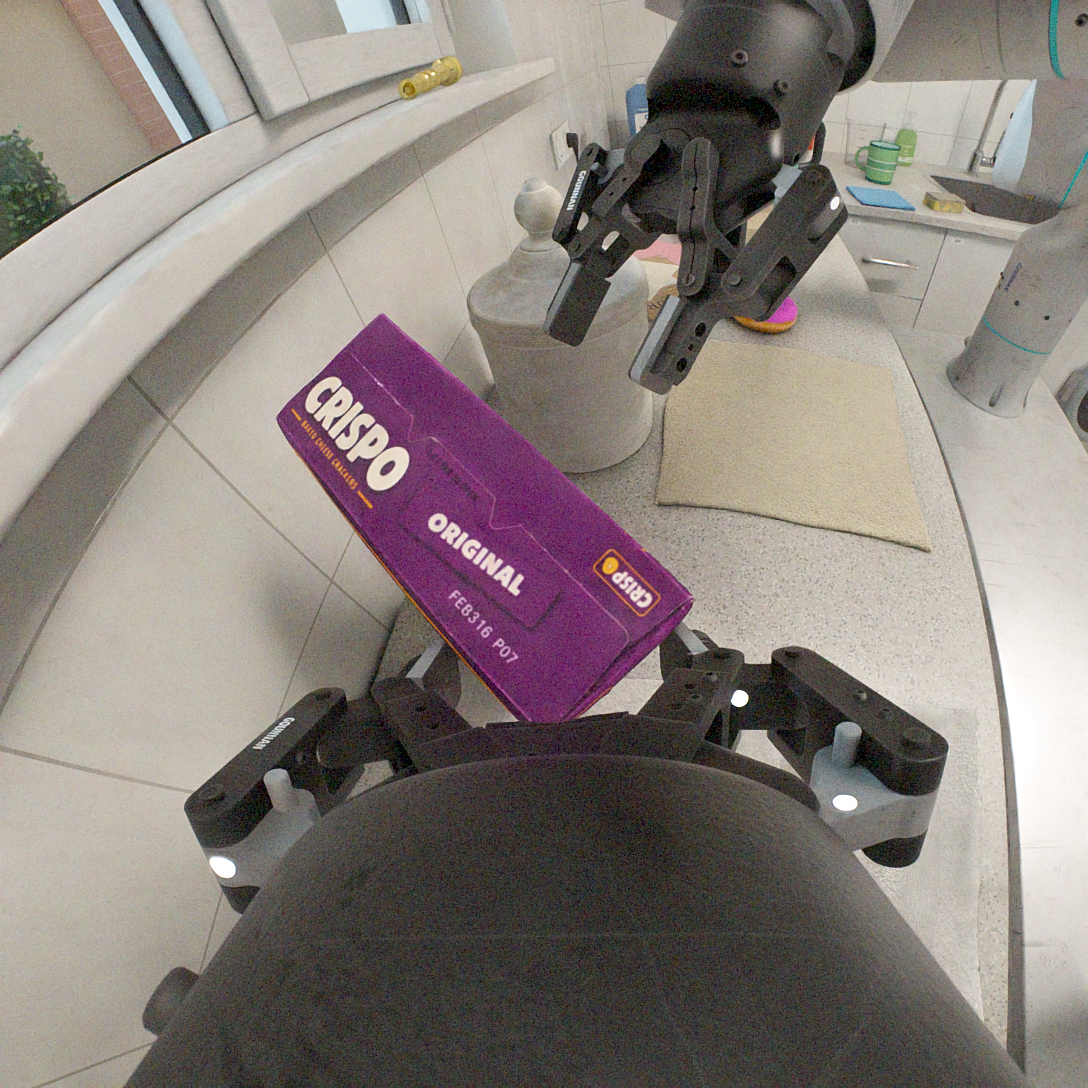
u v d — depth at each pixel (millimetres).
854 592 393
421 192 418
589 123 1038
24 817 140
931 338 659
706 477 486
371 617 452
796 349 572
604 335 384
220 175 289
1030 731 336
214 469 261
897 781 61
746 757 73
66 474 166
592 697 135
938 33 124
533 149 689
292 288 294
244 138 296
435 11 453
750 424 515
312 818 76
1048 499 458
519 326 372
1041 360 457
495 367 445
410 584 146
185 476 239
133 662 211
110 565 196
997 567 435
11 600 144
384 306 405
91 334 130
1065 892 250
